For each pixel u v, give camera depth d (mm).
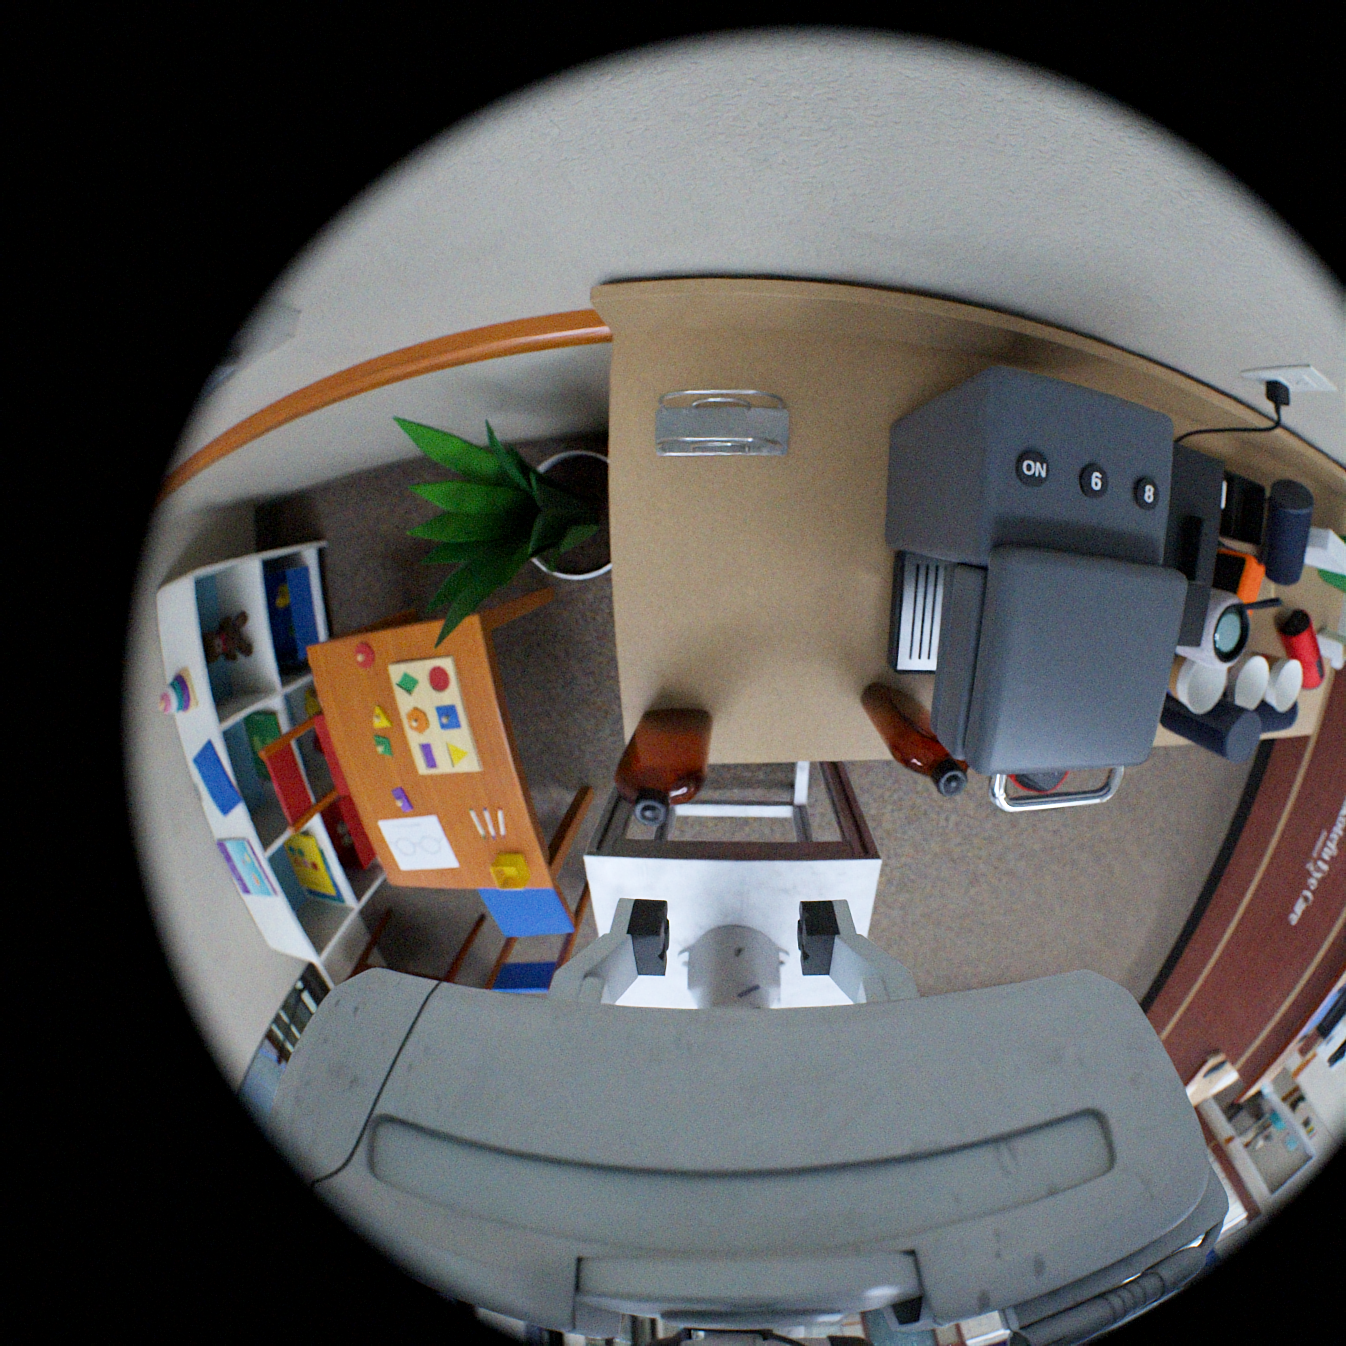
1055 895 2095
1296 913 1618
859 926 804
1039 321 434
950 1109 78
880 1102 80
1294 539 533
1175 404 513
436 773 1047
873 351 500
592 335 455
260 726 1022
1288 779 1770
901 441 488
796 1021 98
